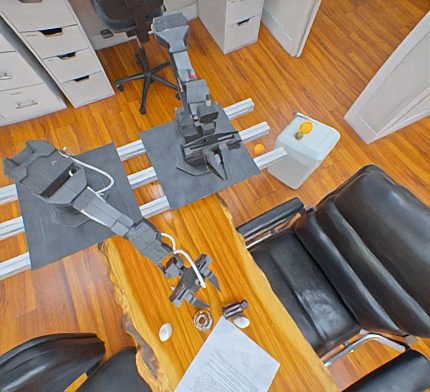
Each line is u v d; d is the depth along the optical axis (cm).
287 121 204.3
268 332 78.3
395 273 77.3
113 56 233.4
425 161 188.3
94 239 85.2
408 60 153.6
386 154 191.2
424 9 242.0
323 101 211.6
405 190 76.0
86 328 148.2
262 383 73.5
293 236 116.2
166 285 83.7
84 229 86.6
